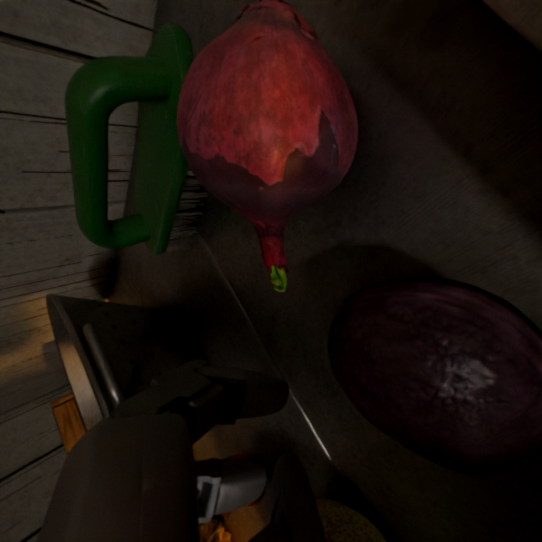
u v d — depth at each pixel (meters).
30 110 0.229
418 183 0.118
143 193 0.228
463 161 0.106
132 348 0.264
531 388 0.079
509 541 0.131
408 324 0.086
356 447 0.182
